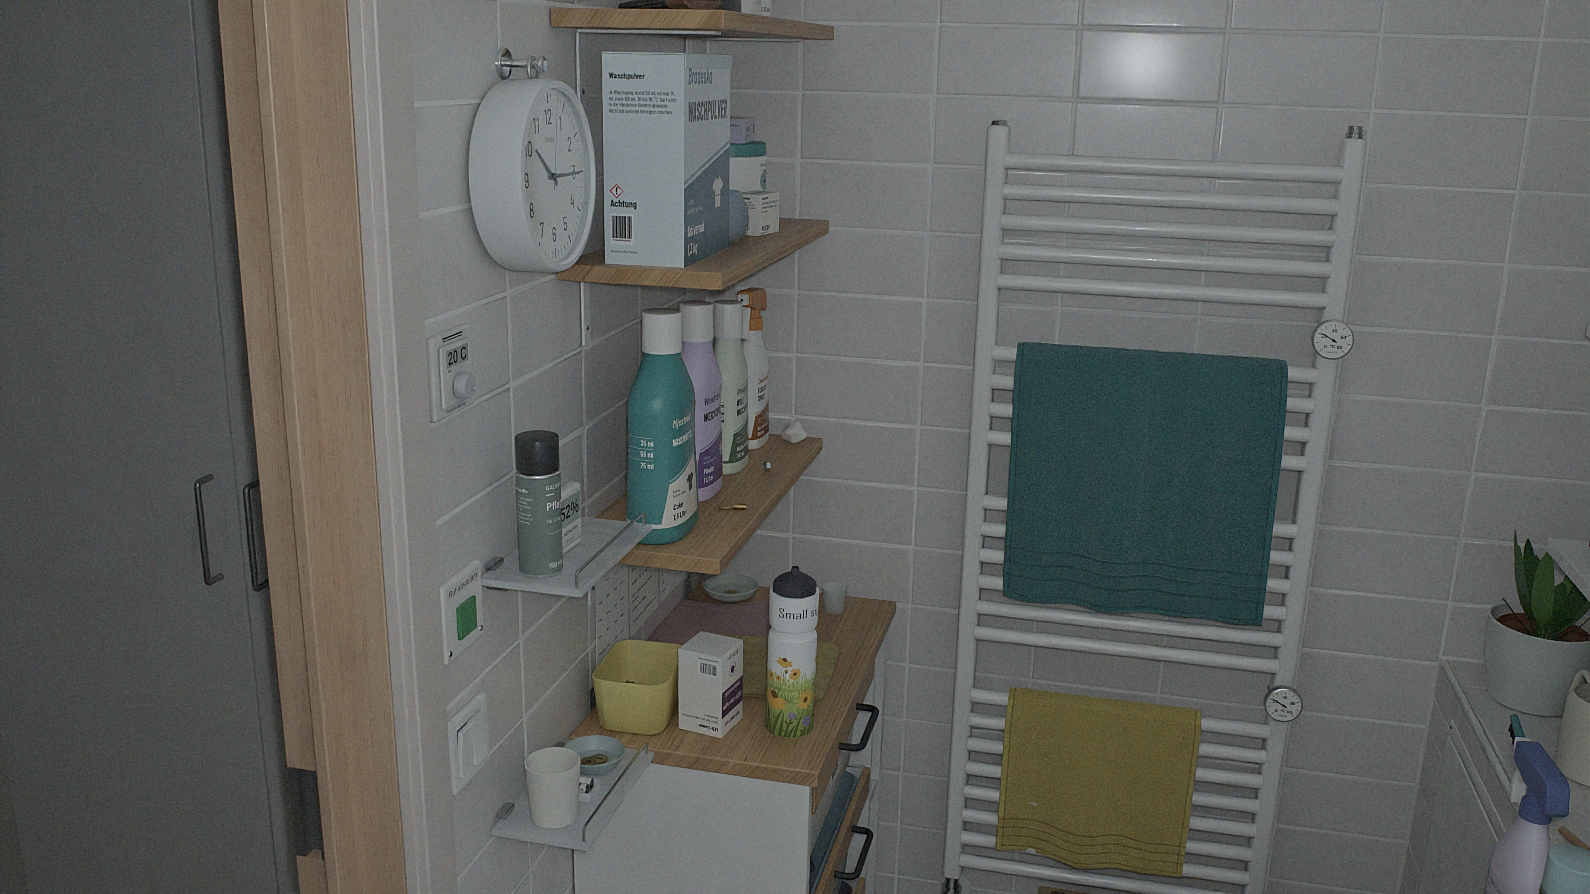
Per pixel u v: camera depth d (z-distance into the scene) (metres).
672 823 1.693
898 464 2.105
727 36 1.821
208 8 1.801
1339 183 1.761
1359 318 1.883
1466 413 1.882
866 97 1.968
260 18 1.083
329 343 1.186
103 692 2.168
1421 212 1.827
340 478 1.220
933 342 2.040
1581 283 1.801
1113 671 2.110
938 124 1.953
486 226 1.313
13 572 2.148
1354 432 1.926
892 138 1.974
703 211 1.572
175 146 1.869
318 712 1.255
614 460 1.775
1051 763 2.053
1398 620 1.982
